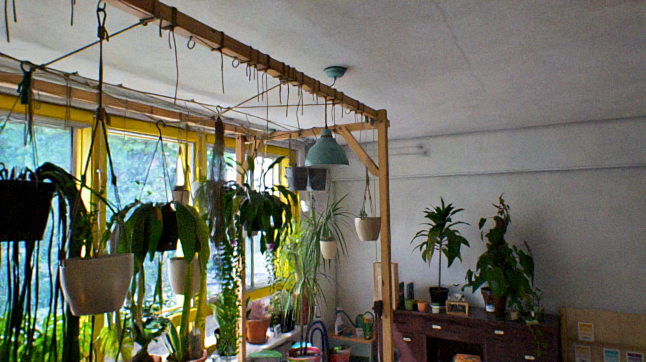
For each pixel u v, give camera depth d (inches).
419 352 141.06
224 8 51.16
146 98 92.87
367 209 168.96
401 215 161.81
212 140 116.84
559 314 134.26
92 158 86.78
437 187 155.48
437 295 145.24
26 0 48.33
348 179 169.18
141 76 77.18
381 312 85.92
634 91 94.38
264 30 57.81
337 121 122.71
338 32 58.94
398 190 162.89
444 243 153.23
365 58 69.72
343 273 172.89
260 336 120.57
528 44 64.76
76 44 61.57
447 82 84.61
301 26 56.73
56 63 69.47
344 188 174.55
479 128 138.82
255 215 63.84
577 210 133.19
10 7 49.93
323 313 163.92
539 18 55.56
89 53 65.24
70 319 37.37
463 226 150.21
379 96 94.77
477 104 104.32
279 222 66.11
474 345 145.68
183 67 72.60
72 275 31.53
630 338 122.18
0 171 40.10
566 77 82.62
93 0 48.61
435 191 155.77
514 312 127.54
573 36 61.91
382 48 65.34
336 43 62.97
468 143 146.56
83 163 87.74
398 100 98.79
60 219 42.79
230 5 50.42
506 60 71.97
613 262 127.90
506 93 94.12
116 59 68.09
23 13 51.52
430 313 138.44
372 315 160.04
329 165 75.97
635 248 125.40
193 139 110.91
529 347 124.93
